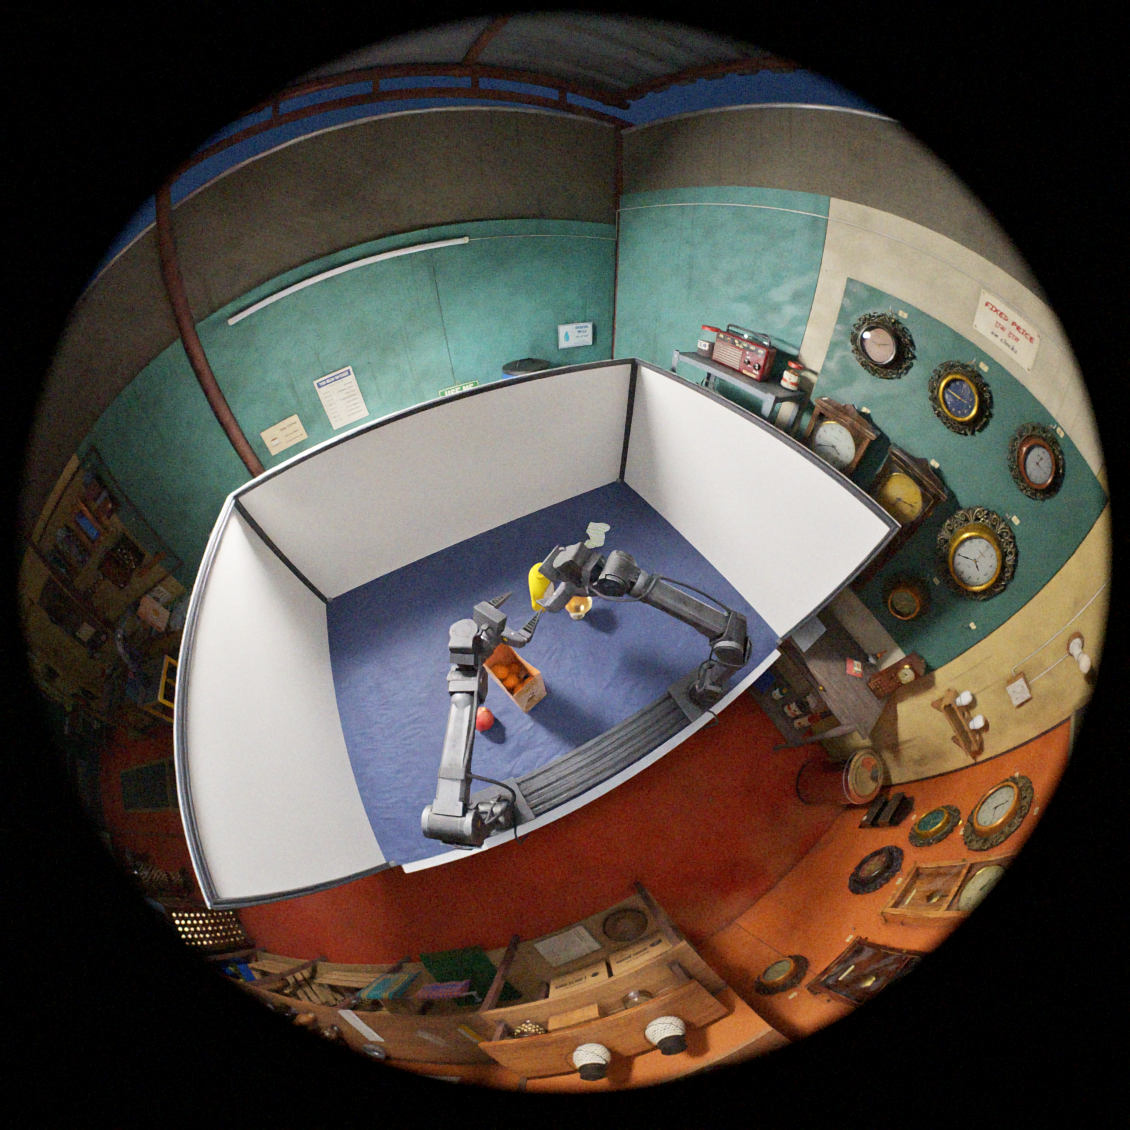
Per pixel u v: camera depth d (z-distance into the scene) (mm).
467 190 781
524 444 1160
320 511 885
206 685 345
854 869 499
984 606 418
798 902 566
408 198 701
